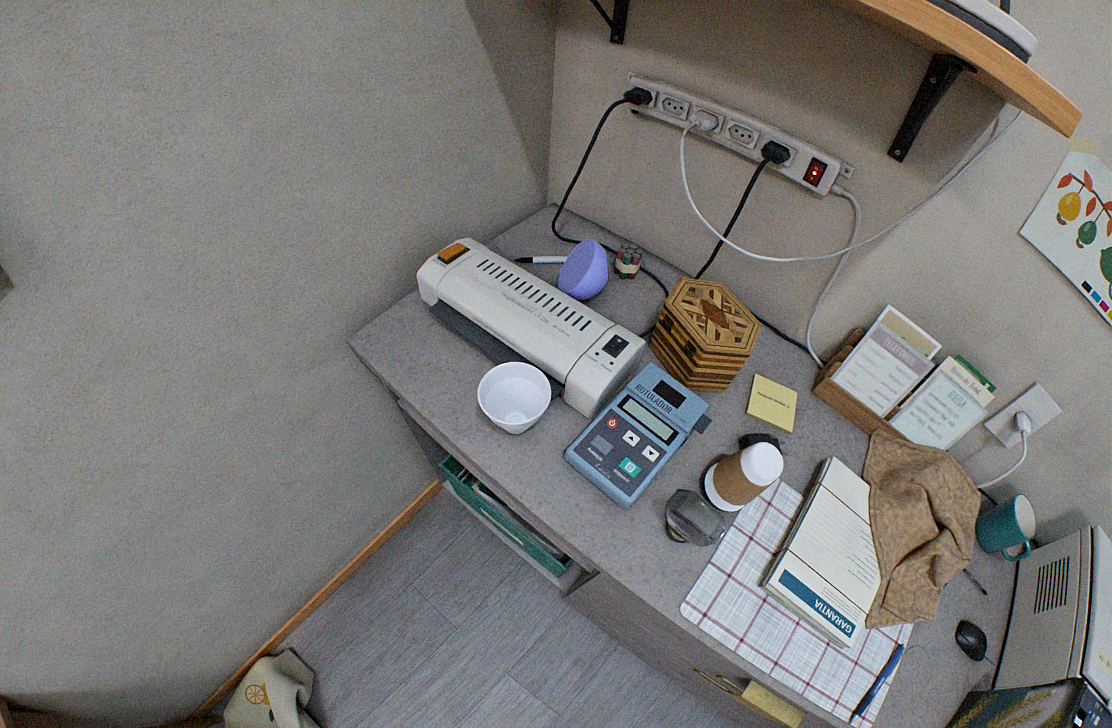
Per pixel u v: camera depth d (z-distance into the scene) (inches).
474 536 46.00
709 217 23.63
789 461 19.95
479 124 21.69
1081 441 11.21
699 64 17.16
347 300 22.22
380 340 23.02
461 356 22.65
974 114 9.39
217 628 25.70
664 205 25.29
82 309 9.37
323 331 21.98
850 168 15.52
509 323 20.86
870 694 12.41
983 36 4.19
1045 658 8.47
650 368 20.46
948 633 13.79
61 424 9.88
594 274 22.74
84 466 11.54
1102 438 9.80
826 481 18.05
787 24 12.77
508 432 20.23
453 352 22.78
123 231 9.68
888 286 17.94
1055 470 13.34
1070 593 9.24
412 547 44.64
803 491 18.98
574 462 18.66
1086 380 10.06
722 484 17.06
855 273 19.04
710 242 24.82
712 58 16.47
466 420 20.47
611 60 20.05
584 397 19.58
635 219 27.70
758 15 13.30
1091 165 5.76
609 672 37.91
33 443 8.60
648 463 18.01
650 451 18.15
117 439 13.00
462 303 21.81
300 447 25.42
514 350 21.59
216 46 8.55
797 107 15.50
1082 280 8.51
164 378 14.38
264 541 26.70
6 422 7.08
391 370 21.89
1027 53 3.89
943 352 17.24
